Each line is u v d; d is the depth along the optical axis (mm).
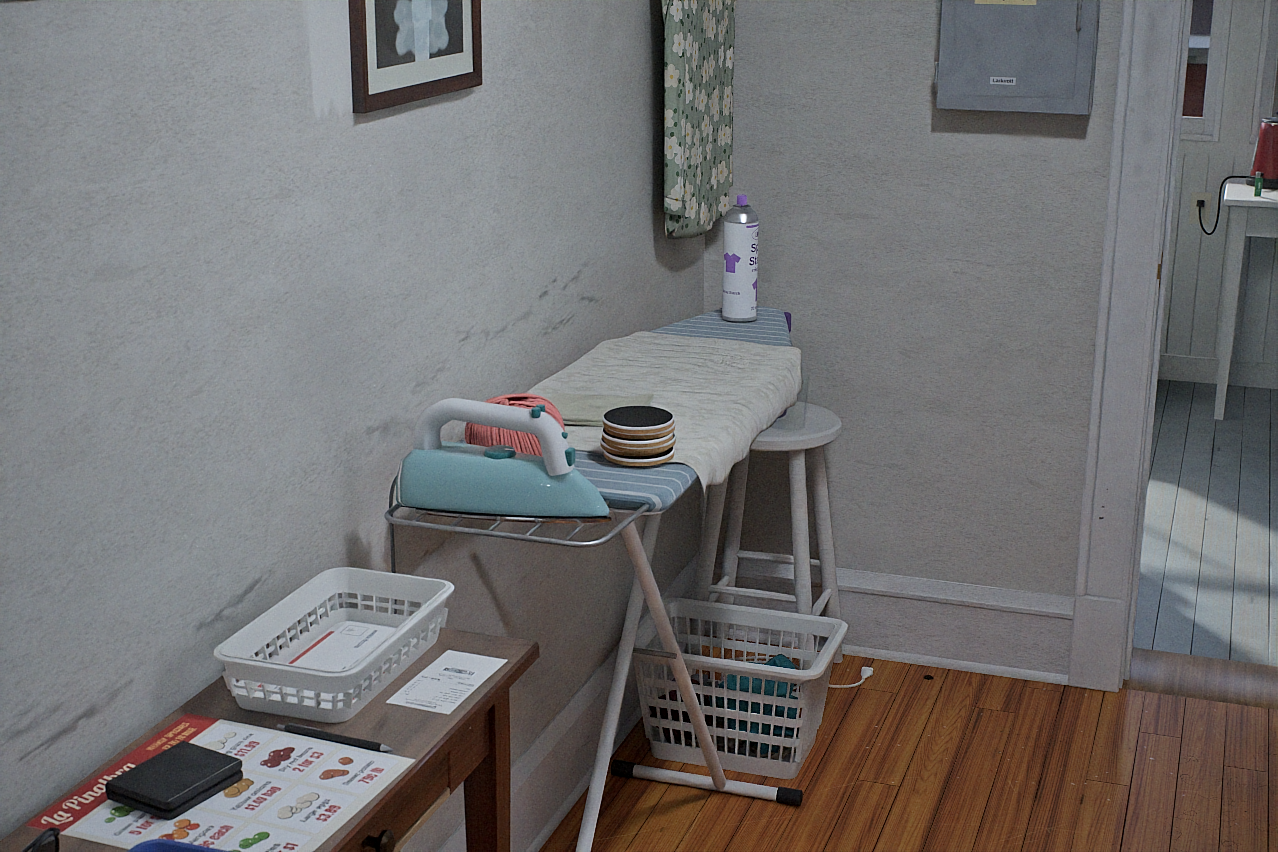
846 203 3811
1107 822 3347
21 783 1808
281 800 1815
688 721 3543
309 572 2346
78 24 1774
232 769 1837
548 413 2432
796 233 3865
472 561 2866
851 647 4072
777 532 4072
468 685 2078
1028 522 3874
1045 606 3900
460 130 2659
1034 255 3712
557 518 2304
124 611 1951
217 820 1774
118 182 1863
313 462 2327
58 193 1770
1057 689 3904
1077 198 3652
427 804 2020
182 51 1950
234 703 2032
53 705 1846
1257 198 5679
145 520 1972
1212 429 5803
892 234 3797
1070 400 3771
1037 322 3749
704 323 3322
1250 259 6199
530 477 2305
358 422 2437
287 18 2154
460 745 2095
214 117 2024
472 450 2352
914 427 3899
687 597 4040
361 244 2394
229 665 1996
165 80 1925
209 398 2072
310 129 2233
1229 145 6122
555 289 3098
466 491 2314
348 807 1803
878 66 3709
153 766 1836
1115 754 3611
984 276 3758
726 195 3795
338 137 2304
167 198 1951
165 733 1957
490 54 2736
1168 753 3617
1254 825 3339
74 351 1820
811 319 3907
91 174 1818
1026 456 3835
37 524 1791
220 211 2055
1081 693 3885
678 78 3407
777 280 3908
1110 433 3745
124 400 1912
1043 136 3640
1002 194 3699
